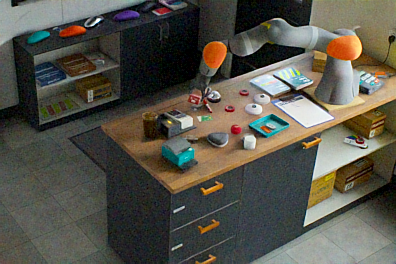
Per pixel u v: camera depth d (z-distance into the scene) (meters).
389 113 4.712
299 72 4.472
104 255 4.358
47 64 5.584
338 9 4.905
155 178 3.609
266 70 4.540
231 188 3.796
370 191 4.813
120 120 4.017
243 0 5.782
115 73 5.783
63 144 5.382
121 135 3.886
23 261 4.308
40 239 4.477
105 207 4.751
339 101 4.142
